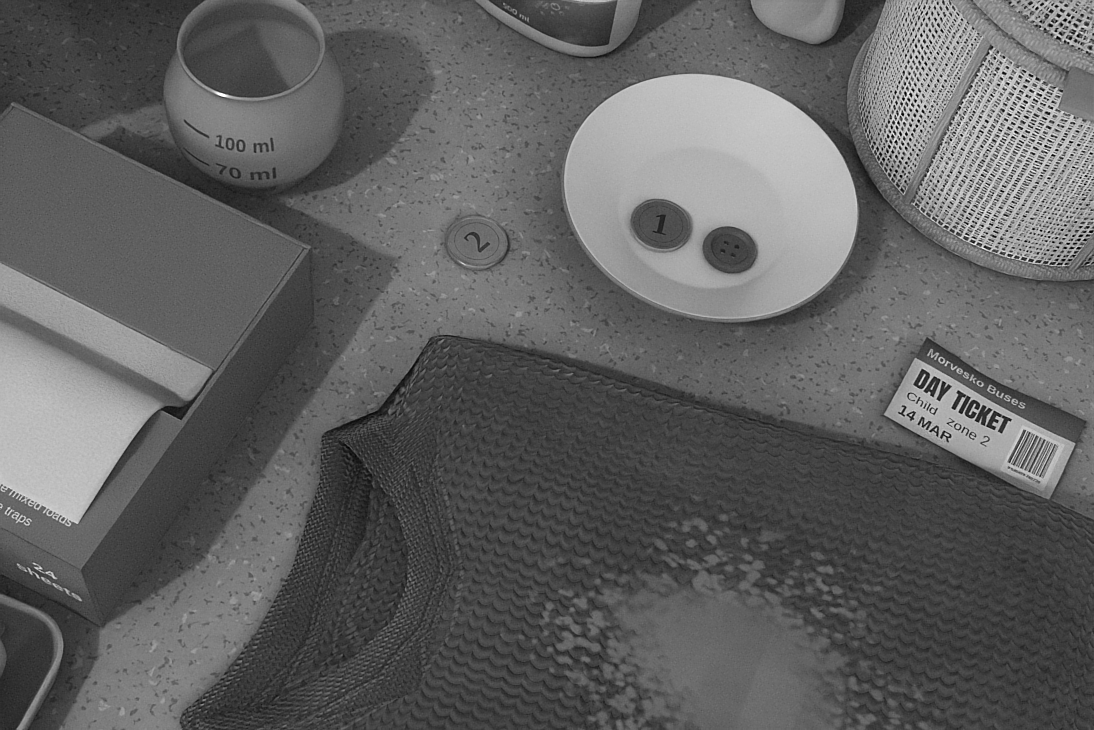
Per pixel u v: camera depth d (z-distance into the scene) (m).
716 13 0.727
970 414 0.633
